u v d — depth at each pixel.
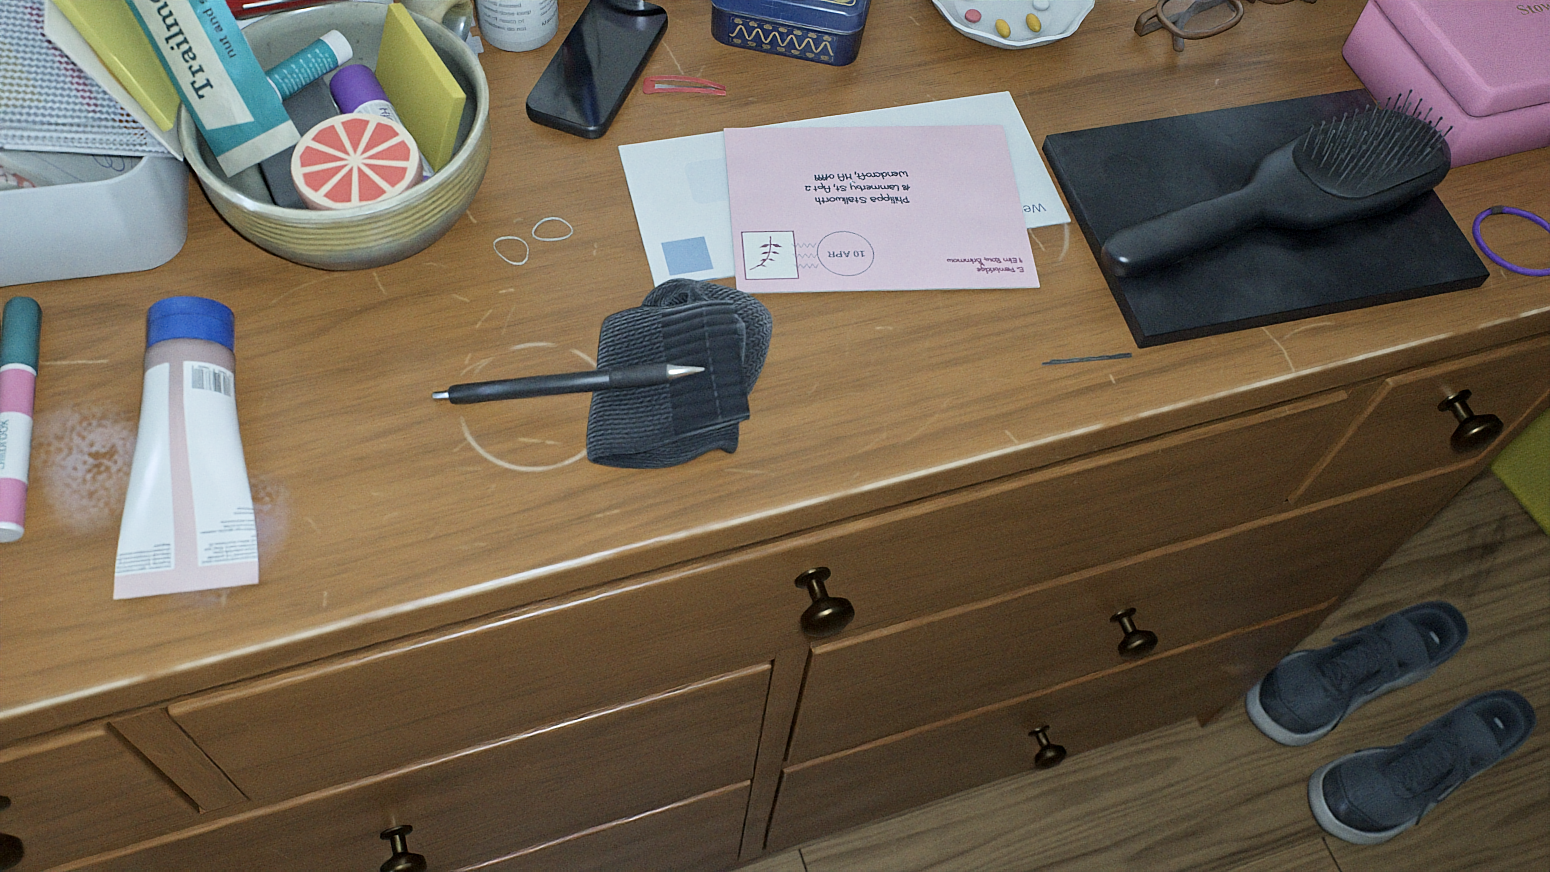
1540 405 0.916
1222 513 0.886
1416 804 1.401
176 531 0.593
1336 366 0.703
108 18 0.606
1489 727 1.477
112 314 0.668
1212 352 0.699
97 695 0.569
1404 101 0.784
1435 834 1.441
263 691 0.649
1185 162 0.755
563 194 0.729
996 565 0.830
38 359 0.644
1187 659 1.192
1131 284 0.705
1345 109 0.786
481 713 0.763
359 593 0.597
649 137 0.755
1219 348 0.701
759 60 0.794
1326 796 1.409
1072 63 0.810
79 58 0.578
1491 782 1.476
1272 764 1.471
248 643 0.581
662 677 0.807
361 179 0.633
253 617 0.588
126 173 0.624
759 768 1.058
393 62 0.692
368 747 0.751
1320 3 0.854
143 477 0.596
